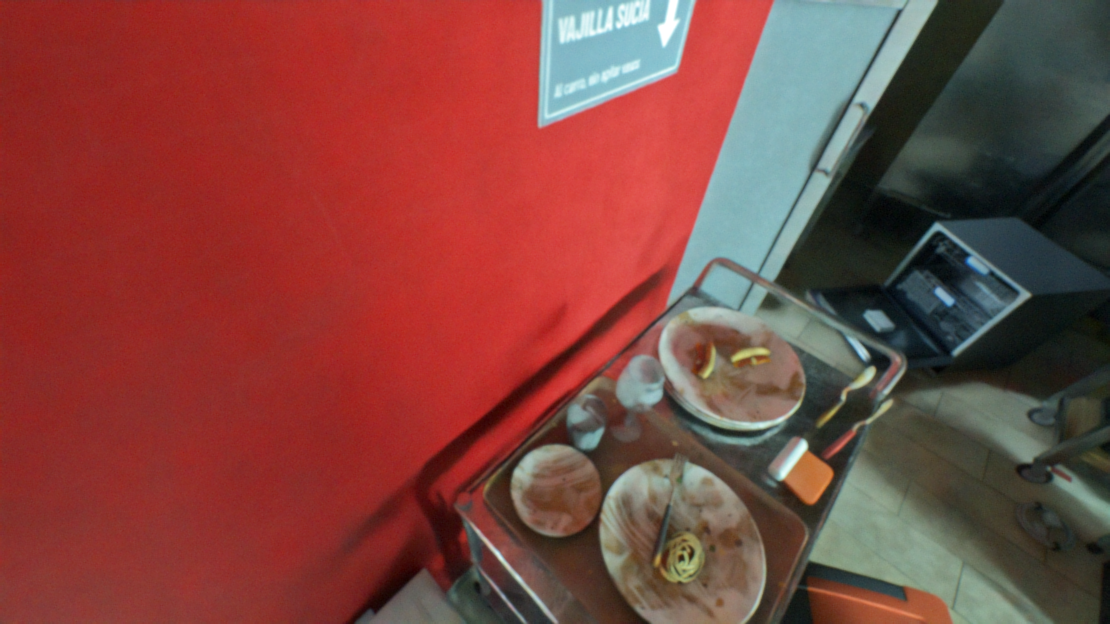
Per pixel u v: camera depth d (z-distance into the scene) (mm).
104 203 284
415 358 608
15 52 228
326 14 316
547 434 846
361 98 365
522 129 523
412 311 553
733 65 849
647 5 562
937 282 2377
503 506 753
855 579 1049
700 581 683
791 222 1542
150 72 267
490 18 413
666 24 613
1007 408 2033
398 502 798
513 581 968
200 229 330
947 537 1625
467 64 422
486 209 553
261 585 627
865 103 1234
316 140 357
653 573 687
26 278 277
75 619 435
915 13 1091
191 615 553
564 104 547
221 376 407
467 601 1404
